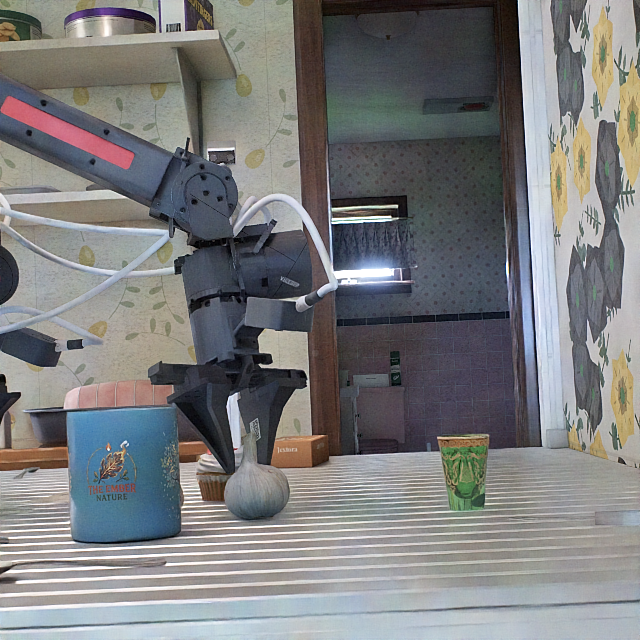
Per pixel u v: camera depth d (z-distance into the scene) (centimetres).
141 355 256.4
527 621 64.8
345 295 798.8
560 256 170.4
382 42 563.7
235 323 104.2
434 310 797.3
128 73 249.6
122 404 224.2
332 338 254.2
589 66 147.5
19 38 236.9
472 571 70.3
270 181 257.1
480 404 792.2
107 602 65.6
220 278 105.5
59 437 217.9
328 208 256.2
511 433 790.4
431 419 793.0
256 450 102.6
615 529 85.3
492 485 121.1
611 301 141.7
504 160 374.4
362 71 616.1
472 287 797.0
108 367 256.6
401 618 64.8
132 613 65.3
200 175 105.1
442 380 794.0
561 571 69.7
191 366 102.7
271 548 83.5
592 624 65.7
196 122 254.9
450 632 65.7
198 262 106.2
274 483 99.8
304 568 74.3
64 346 113.8
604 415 147.9
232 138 257.9
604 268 144.4
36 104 104.2
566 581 65.7
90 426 90.4
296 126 257.4
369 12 380.6
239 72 258.5
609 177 140.0
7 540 92.6
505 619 64.7
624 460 138.9
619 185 135.5
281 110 257.7
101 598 66.9
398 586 66.5
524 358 365.2
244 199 257.1
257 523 98.3
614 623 65.7
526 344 365.2
